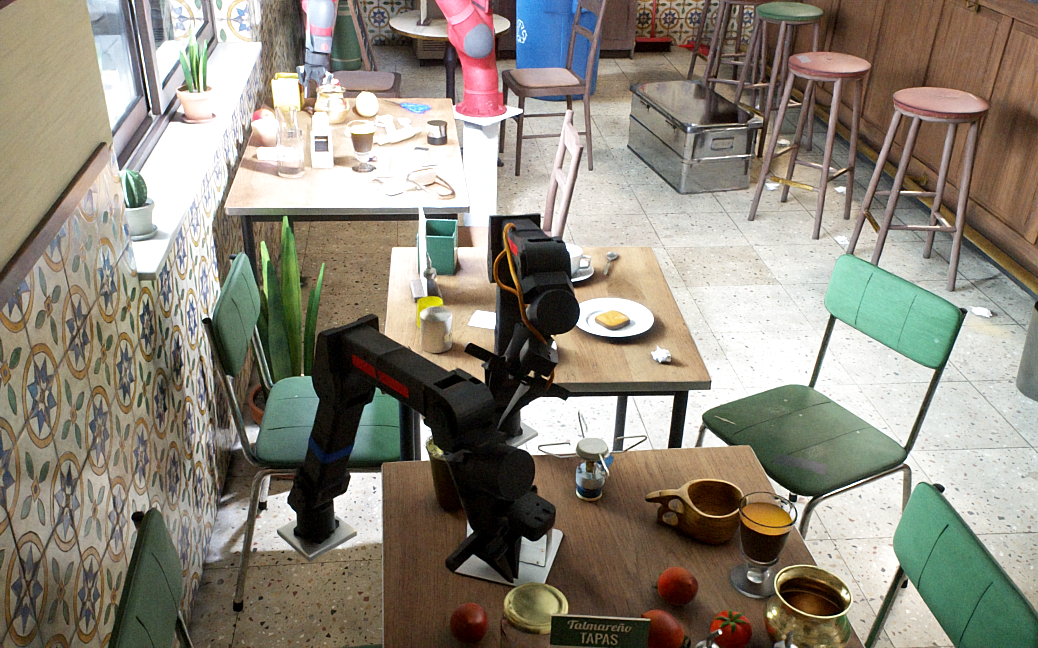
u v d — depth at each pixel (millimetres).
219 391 2956
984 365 3730
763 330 3919
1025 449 3274
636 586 1594
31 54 1565
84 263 1772
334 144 3400
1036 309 3528
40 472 1541
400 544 1663
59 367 1633
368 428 2465
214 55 3643
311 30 3530
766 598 1581
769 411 2583
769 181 5354
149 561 1530
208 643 2462
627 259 2665
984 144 4498
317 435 1498
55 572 1596
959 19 4684
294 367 2986
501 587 1583
